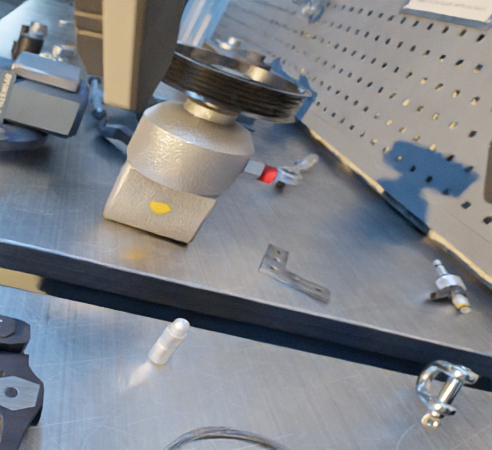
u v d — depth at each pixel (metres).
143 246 0.393
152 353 0.277
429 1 0.738
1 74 0.454
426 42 0.720
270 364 0.309
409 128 0.696
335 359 0.335
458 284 0.474
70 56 0.959
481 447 0.300
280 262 0.432
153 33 0.080
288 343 0.448
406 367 0.465
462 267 0.572
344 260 0.488
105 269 0.357
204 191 0.362
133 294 0.372
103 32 0.083
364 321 0.393
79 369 0.258
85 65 0.092
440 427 0.305
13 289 0.299
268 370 0.304
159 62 0.093
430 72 0.692
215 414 0.259
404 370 0.468
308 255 0.473
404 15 0.788
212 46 0.967
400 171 0.685
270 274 0.410
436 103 0.663
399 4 0.809
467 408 0.331
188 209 0.396
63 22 1.340
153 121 0.354
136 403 0.250
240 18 1.558
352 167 0.866
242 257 0.428
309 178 0.710
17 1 7.759
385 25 0.827
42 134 0.509
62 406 0.235
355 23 0.916
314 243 0.503
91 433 0.226
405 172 0.676
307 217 0.565
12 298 0.292
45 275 0.361
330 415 0.285
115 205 0.404
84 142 0.563
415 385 0.330
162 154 0.351
